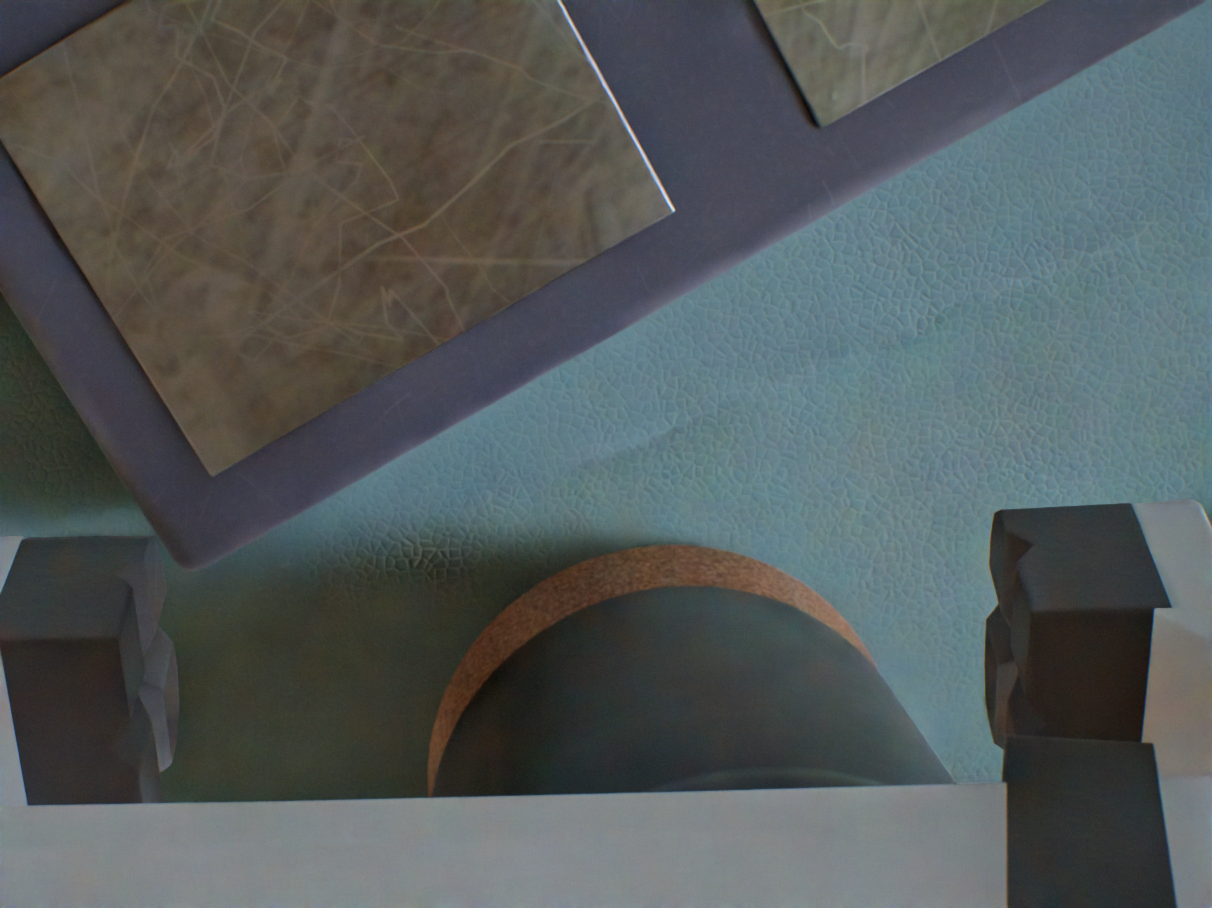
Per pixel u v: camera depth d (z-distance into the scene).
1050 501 0.381
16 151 0.322
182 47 0.318
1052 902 0.114
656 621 0.347
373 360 0.334
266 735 0.388
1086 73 0.358
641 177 0.327
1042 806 0.124
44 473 0.372
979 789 0.130
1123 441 0.378
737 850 0.126
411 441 0.340
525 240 0.329
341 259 0.329
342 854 0.127
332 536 0.378
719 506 0.379
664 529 0.379
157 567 0.181
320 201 0.326
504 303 0.332
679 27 0.321
